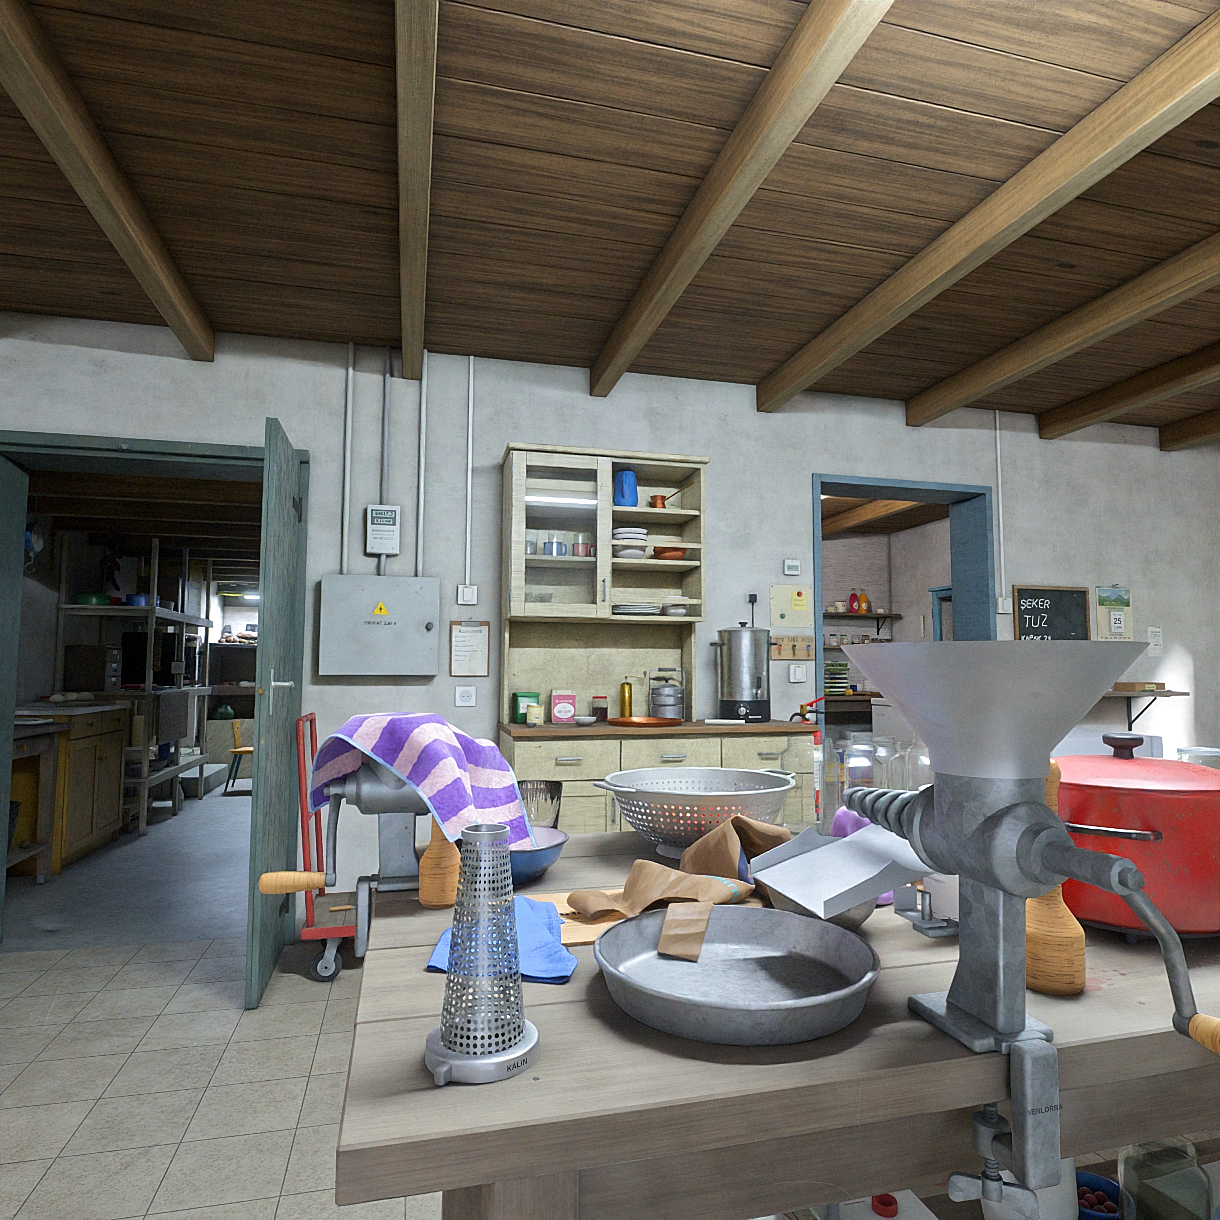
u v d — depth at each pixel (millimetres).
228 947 3048
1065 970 677
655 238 2500
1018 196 2143
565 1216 565
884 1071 552
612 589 3521
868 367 3557
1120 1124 705
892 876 665
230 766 7712
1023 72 1792
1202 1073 732
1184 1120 723
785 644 3712
